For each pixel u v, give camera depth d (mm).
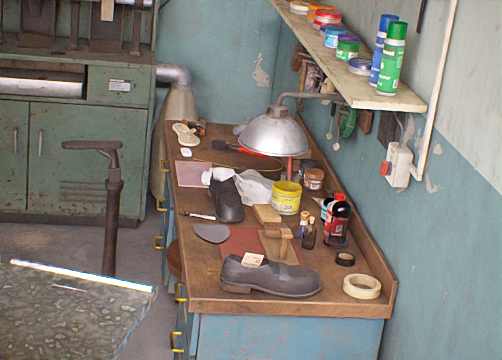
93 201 4059
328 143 3315
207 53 4377
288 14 3225
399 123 2431
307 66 3525
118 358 3182
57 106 3877
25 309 1700
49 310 1706
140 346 3270
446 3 2241
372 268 2647
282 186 2982
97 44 4068
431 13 2341
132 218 4142
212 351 2484
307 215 2801
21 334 1619
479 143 1997
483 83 1995
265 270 2431
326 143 3345
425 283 2270
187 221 2842
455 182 2118
